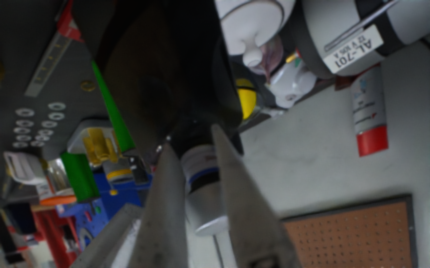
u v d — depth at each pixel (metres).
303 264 0.867
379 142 0.563
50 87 0.377
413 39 0.244
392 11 0.216
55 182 0.678
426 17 0.217
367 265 0.734
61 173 0.671
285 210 0.869
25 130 0.479
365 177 0.685
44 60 0.315
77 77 0.370
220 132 0.135
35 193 0.943
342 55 0.258
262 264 0.082
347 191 0.725
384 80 0.594
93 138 0.528
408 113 0.587
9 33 0.273
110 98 0.345
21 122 0.445
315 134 0.728
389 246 0.681
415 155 0.604
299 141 0.763
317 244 0.810
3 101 0.380
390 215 0.656
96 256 0.195
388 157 0.638
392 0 0.208
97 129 0.528
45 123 0.470
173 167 0.143
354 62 0.265
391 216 0.655
